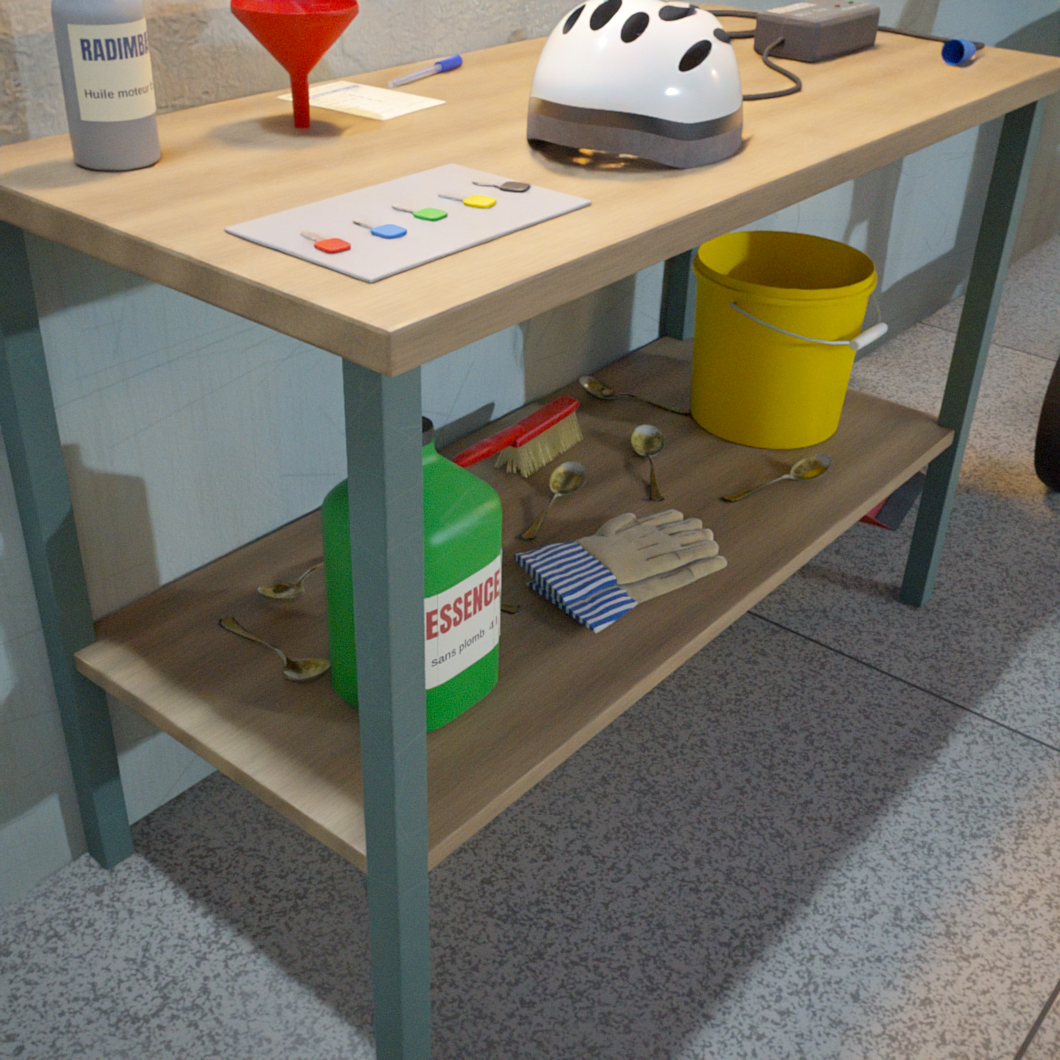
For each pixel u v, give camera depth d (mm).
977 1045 1387
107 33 1053
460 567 1227
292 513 1658
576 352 2041
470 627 1278
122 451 1410
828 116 1368
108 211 1020
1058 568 2221
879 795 1719
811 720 1849
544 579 1495
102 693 1453
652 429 1862
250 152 1179
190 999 1407
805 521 1692
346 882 1558
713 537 1650
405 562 963
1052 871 1610
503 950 1477
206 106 1321
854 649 2000
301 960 1456
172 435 1457
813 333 1761
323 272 917
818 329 1760
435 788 1236
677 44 1137
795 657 1977
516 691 1367
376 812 1096
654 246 1040
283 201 1056
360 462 920
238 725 1306
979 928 1527
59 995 1406
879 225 2788
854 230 2697
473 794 1230
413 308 863
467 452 1668
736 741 1804
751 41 1718
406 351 848
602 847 1621
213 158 1158
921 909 1550
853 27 1647
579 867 1591
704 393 1883
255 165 1143
